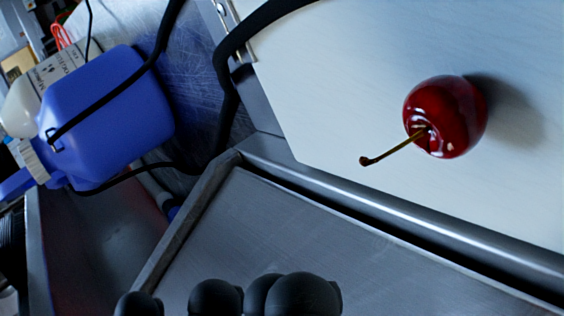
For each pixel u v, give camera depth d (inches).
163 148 37.07
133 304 4.49
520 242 6.64
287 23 8.55
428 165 7.42
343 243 9.35
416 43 6.12
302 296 3.28
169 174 42.09
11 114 34.76
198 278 12.36
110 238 50.17
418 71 6.41
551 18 4.13
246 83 14.06
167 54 21.85
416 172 7.81
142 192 58.25
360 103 8.09
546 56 4.45
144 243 45.91
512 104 5.25
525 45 4.62
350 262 8.92
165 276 13.69
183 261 13.42
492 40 4.99
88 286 35.16
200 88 20.48
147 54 25.06
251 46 10.31
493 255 6.88
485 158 6.18
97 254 47.94
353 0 6.68
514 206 6.14
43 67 35.73
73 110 23.47
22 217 37.37
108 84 24.32
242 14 9.79
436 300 7.07
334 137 9.54
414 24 5.94
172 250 14.10
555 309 5.49
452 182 7.12
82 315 25.66
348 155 9.48
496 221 6.66
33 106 34.64
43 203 39.32
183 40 18.85
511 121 5.41
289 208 11.28
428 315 7.01
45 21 262.76
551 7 4.06
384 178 8.80
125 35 27.13
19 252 32.29
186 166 33.07
